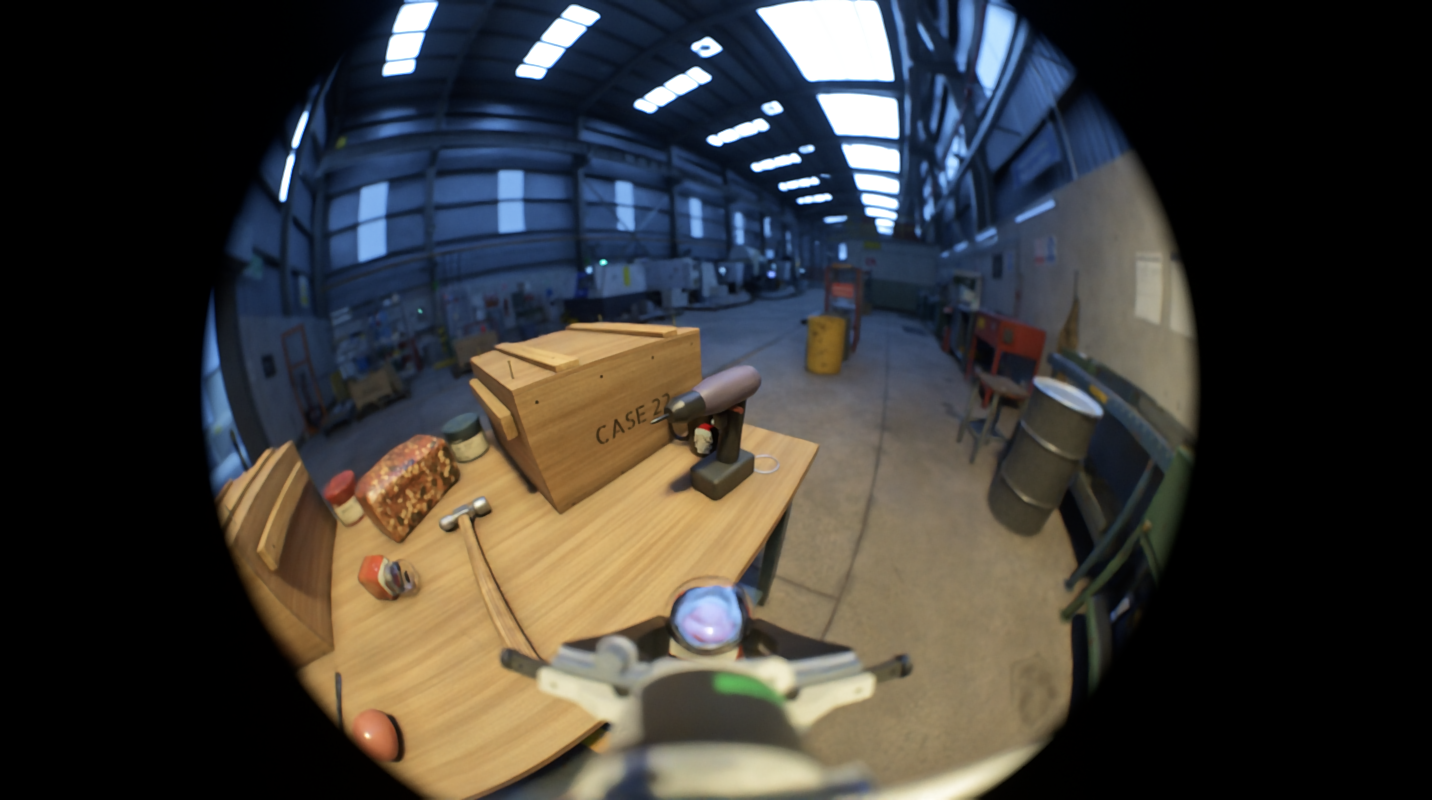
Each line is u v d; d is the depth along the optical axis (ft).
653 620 0.450
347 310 8.157
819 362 9.647
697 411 1.190
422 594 0.656
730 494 1.470
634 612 0.842
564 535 1.193
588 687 0.196
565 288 27.114
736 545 1.148
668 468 1.711
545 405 1.175
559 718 0.385
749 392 1.387
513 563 0.986
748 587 2.594
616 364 1.469
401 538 0.878
